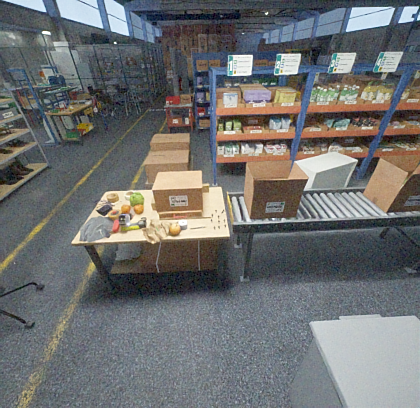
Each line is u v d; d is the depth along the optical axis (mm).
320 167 2518
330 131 3203
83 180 3911
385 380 761
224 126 3363
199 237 1562
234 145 3400
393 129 3231
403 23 19155
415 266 2119
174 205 1731
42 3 11636
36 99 4804
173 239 1558
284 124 3222
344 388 744
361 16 24123
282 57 2612
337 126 3196
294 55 2605
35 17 10901
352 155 3466
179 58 9277
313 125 3407
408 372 779
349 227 1765
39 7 11401
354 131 3222
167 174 1837
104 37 18001
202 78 5809
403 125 3206
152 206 1787
